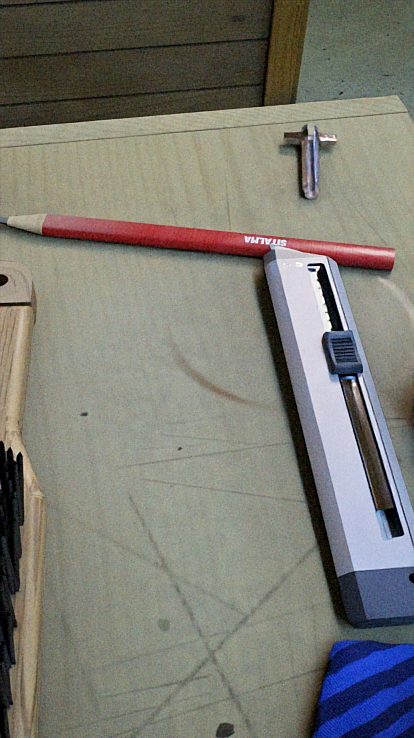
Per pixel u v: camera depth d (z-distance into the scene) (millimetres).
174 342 370
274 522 317
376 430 328
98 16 1626
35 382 354
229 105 1856
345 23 2205
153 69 1746
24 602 278
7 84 1712
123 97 1789
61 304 382
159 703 274
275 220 422
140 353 366
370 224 422
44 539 300
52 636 287
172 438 339
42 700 274
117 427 341
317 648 287
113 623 291
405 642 289
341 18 2220
